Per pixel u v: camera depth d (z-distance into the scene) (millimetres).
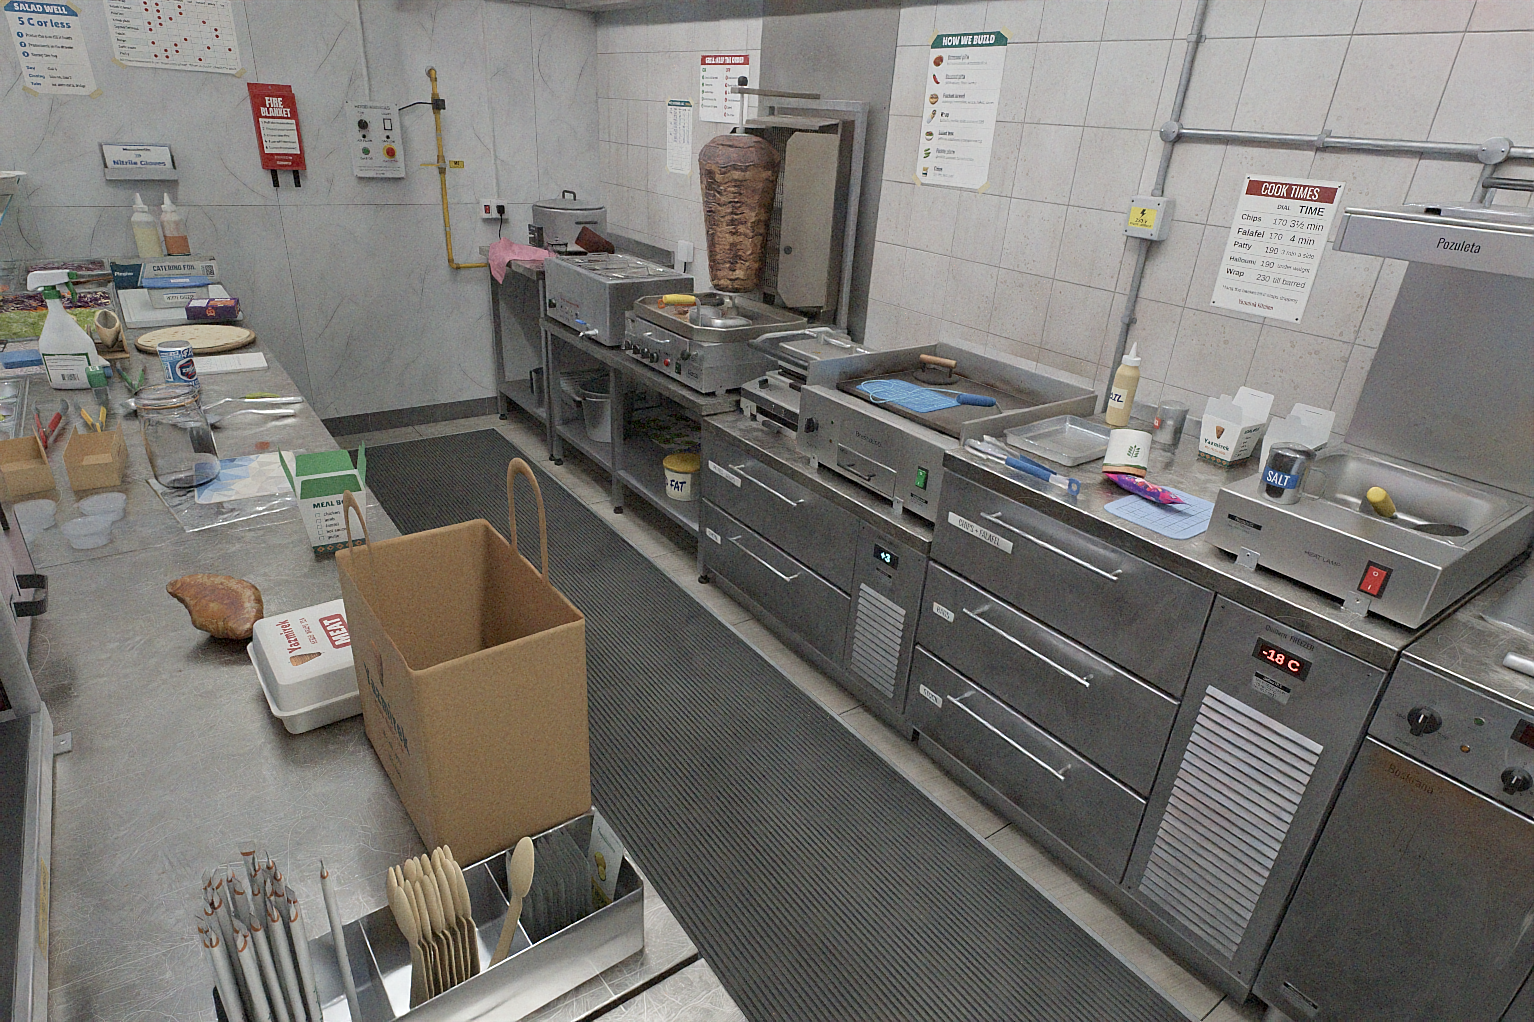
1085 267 2372
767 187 2927
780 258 3000
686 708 2502
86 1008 692
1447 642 1337
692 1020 713
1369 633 1348
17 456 1629
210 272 3133
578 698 847
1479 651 1319
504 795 836
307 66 3633
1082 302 2402
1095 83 2240
